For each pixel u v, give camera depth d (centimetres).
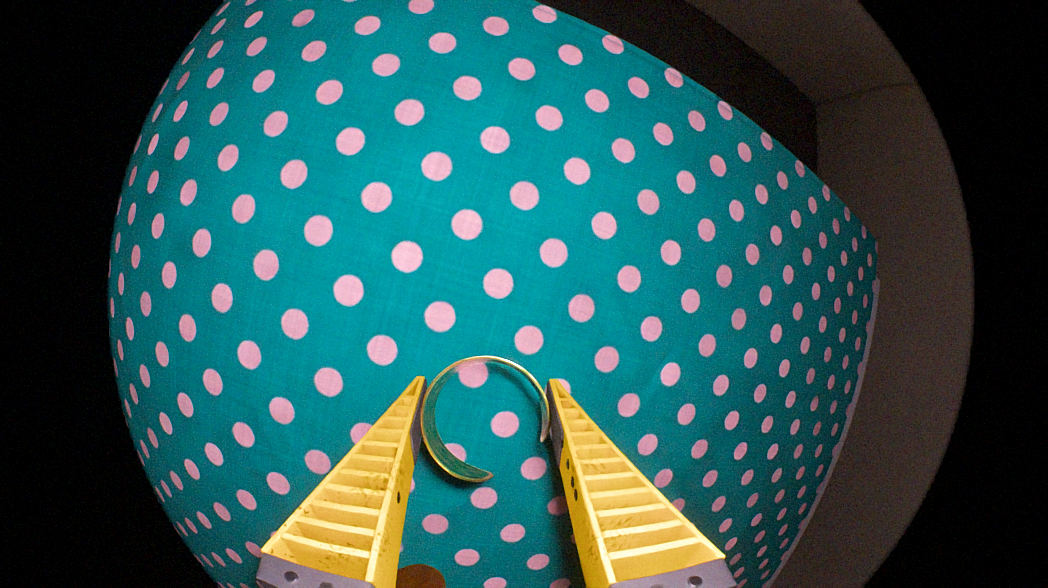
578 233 25.1
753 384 31.1
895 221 109.3
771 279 31.0
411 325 22.3
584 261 25.3
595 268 25.6
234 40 16.0
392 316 21.9
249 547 18.4
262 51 17.4
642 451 27.7
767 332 31.2
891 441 89.7
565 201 24.7
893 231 110.4
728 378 30.0
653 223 26.8
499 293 23.8
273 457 19.6
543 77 23.8
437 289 22.6
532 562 25.6
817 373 34.7
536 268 24.4
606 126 25.3
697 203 28.0
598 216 25.5
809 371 34.1
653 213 26.8
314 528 8.7
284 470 19.9
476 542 24.1
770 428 32.5
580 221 25.1
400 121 21.2
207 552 16.1
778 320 31.7
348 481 11.3
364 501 10.6
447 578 23.6
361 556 8.0
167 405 16.4
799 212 32.2
